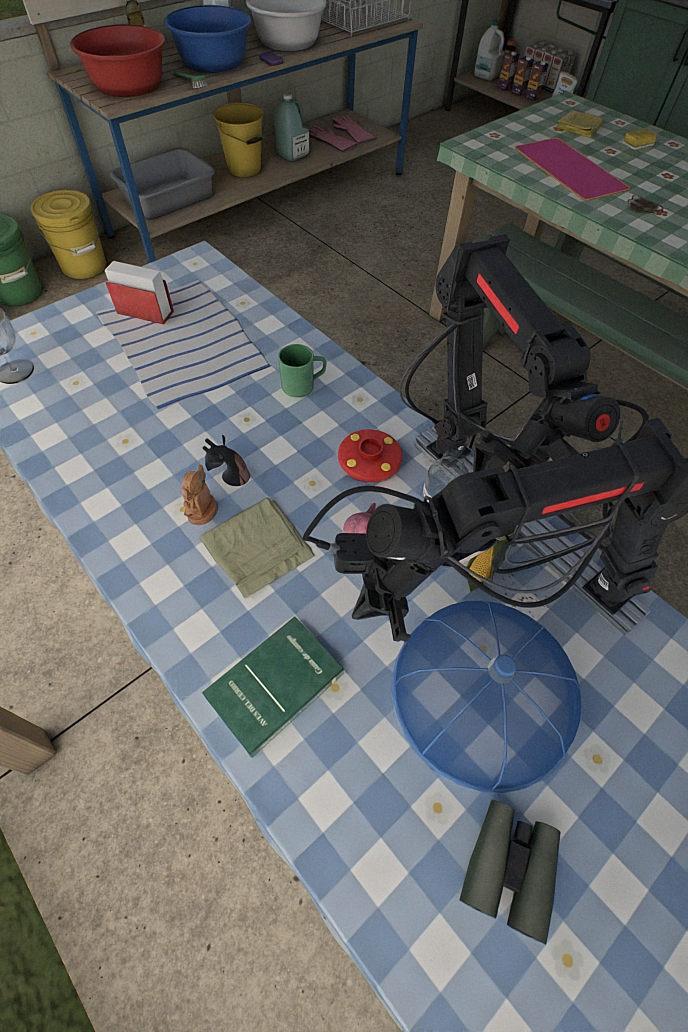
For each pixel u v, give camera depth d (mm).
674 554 1968
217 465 1136
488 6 3744
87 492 1151
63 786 1514
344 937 750
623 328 1977
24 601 1814
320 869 793
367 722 907
